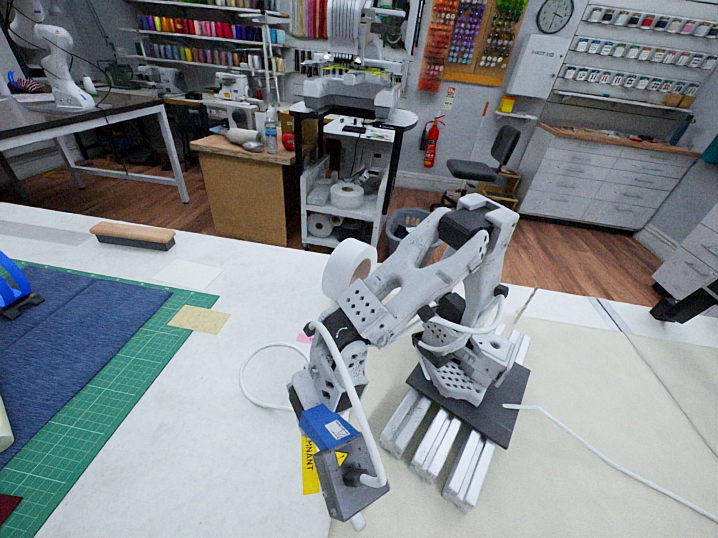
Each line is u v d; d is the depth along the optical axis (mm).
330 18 1355
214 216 2279
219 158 1975
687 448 383
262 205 2124
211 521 283
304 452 340
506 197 3114
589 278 2376
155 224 2402
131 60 3196
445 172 3439
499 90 2884
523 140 3117
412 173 3492
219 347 444
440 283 225
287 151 1973
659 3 2343
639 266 2615
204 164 2027
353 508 189
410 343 484
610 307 613
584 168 2747
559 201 2965
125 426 343
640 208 2886
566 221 3138
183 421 354
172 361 417
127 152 3698
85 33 3096
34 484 289
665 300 580
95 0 2905
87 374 384
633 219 2961
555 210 3026
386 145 2196
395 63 1580
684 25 2384
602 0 2386
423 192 3541
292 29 2802
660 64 2568
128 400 365
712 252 1875
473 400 362
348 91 1736
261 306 520
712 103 2508
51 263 557
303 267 623
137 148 3423
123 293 506
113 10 2936
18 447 310
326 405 252
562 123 2970
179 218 2515
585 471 350
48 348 408
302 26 2766
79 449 317
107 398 364
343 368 176
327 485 195
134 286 522
